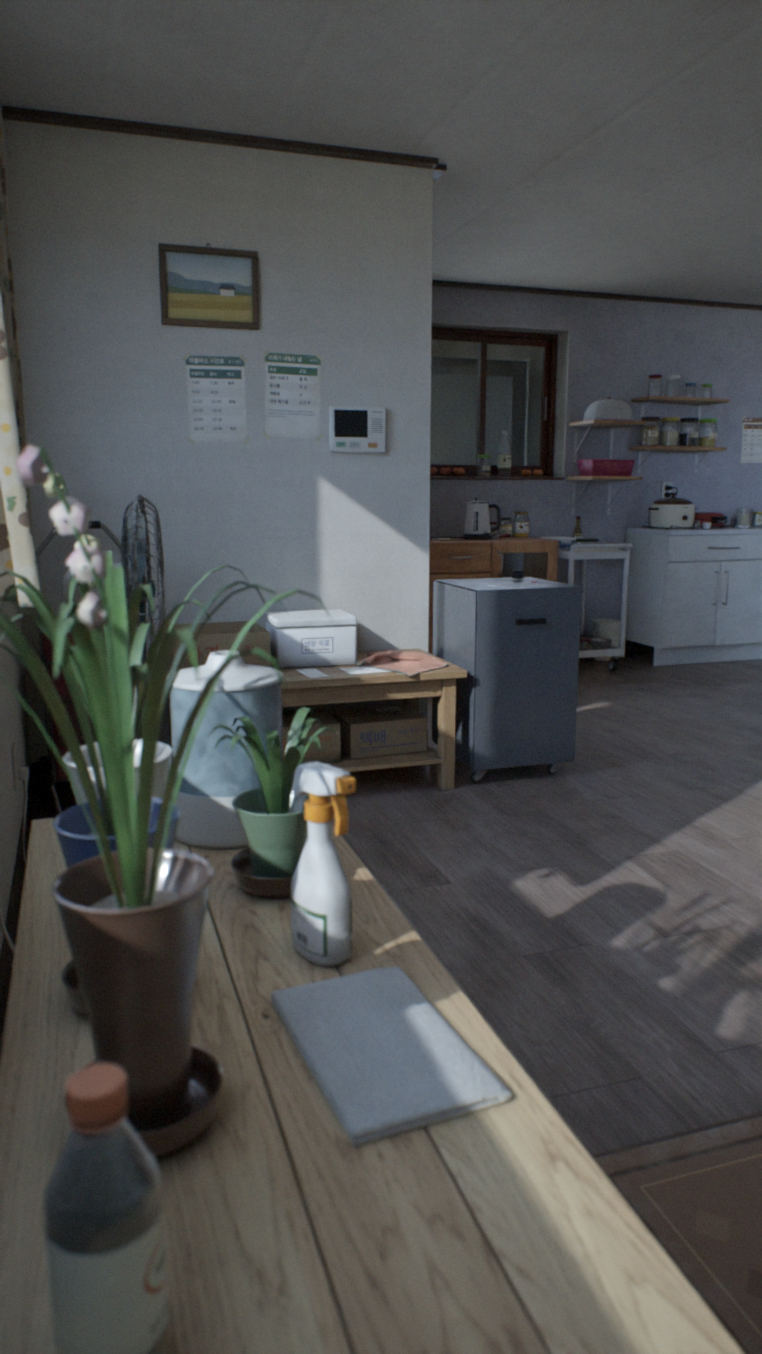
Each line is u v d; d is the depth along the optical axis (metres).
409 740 3.428
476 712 3.381
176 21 2.400
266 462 3.434
